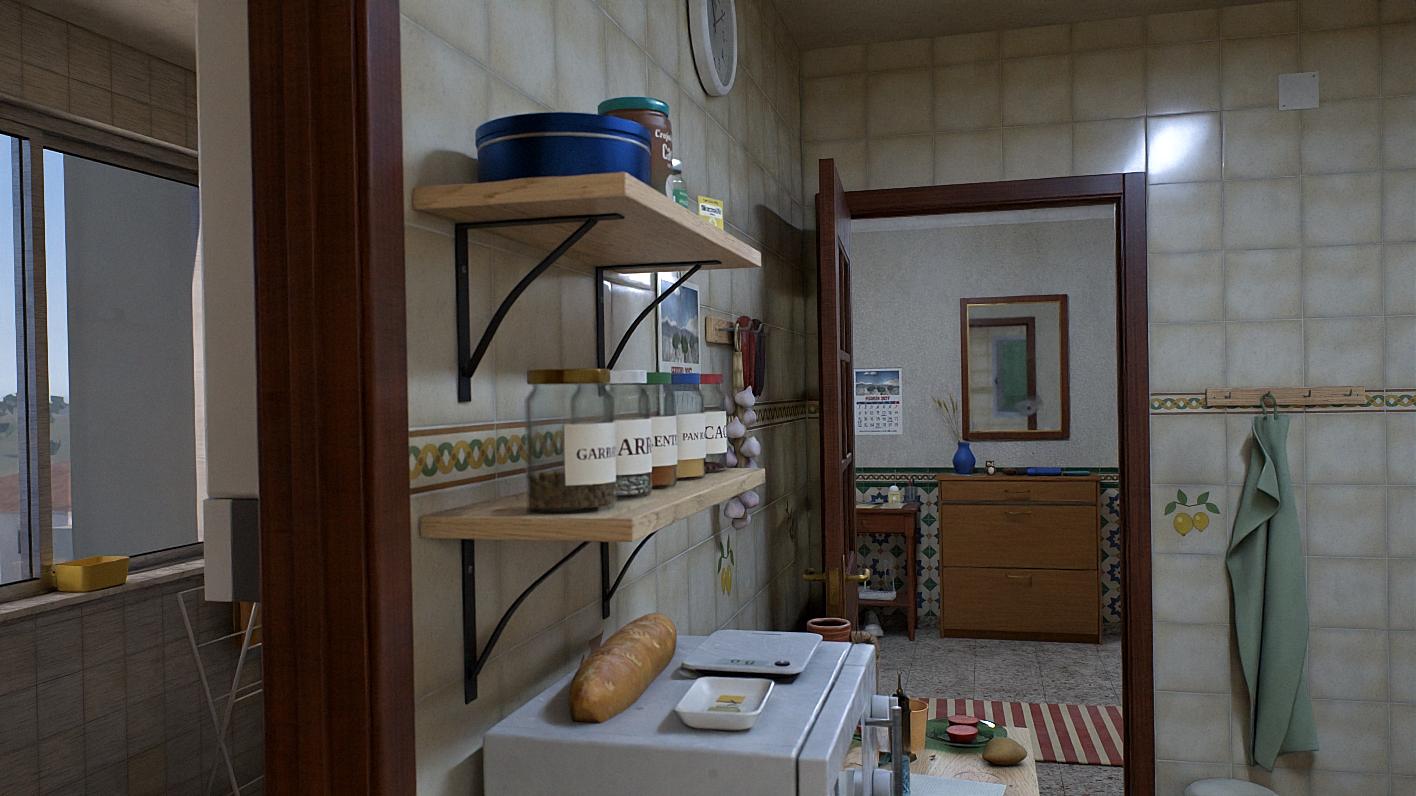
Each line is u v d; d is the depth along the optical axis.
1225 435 3.025
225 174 1.341
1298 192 2.969
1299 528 2.979
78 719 2.944
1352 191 2.934
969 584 6.237
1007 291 6.435
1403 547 2.913
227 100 1.339
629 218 1.109
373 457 0.946
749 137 2.573
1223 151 3.017
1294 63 2.967
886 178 3.262
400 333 0.989
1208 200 3.029
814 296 3.324
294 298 0.944
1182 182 3.046
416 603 1.033
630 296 1.679
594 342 1.520
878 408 6.639
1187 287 3.045
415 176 1.044
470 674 1.124
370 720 0.950
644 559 1.725
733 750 1.022
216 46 1.342
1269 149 2.986
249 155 1.331
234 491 1.344
